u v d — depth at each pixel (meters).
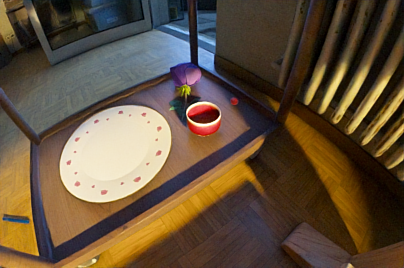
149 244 0.385
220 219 0.425
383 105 0.297
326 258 0.288
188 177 0.363
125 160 0.386
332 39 0.313
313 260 0.295
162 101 0.527
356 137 0.486
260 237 0.390
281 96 0.682
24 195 0.446
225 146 0.413
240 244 0.382
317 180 0.479
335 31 0.297
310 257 0.303
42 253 0.228
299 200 0.444
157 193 0.341
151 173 0.353
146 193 0.341
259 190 0.471
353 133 0.491
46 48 1.019
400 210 0.374
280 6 0.483
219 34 0.796
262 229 0.402
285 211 0.428
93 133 0.443
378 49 0.240
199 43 1.155
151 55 1.054
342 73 0.338
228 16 0.688
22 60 1.474
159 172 0.372
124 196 0.318
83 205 0.319
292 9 0.457
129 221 0.283
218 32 0.794
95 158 0.390
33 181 0.327
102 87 0.834
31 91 0.904
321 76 0.393
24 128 0.370
